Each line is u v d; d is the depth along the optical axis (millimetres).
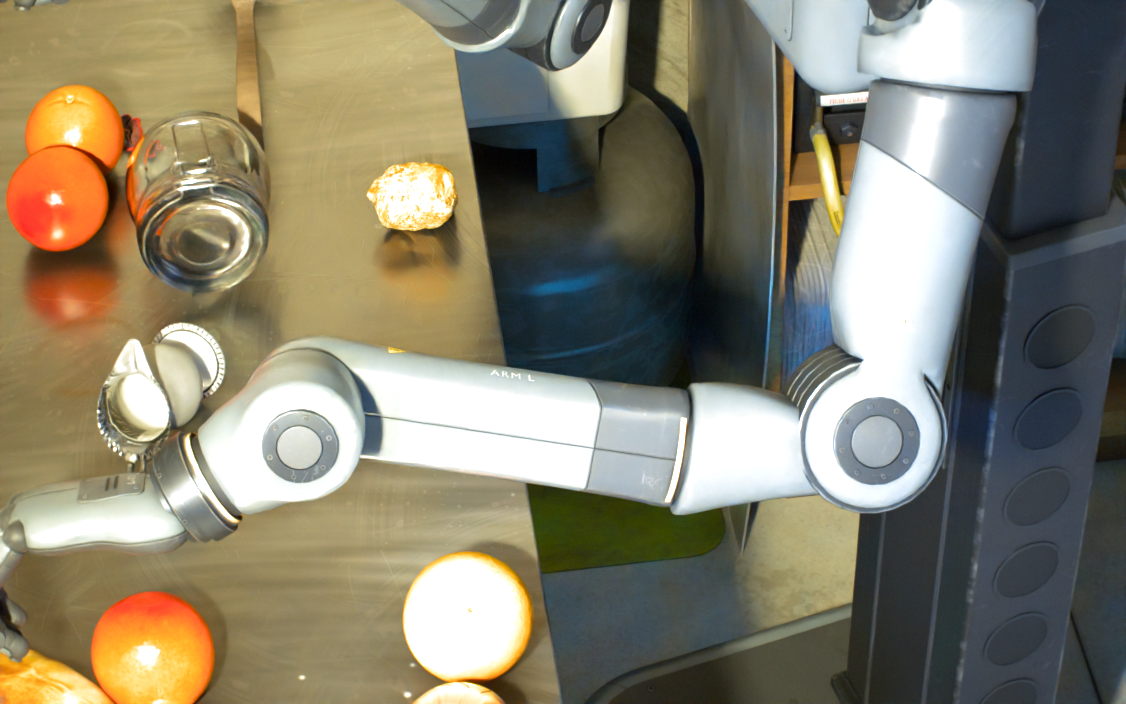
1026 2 1556
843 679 2562
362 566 1769
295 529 1796
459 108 2134
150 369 1772
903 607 2359
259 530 1796
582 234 2896
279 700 1685
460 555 1667
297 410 1492
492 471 1589
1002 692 2310
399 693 1687
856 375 1579
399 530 1793
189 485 1505
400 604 1744
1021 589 2222
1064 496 2162
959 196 1569
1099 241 1975
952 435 2145
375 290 1974
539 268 2890
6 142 2118
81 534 1511
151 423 1848
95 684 1654
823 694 2569
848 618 2641
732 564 3040
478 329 1940
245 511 1523
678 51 3209
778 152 2727
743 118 2838
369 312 1956
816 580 3018
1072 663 2915
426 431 1579
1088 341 2047
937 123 1557
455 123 2120
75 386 1904
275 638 1724
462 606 1637
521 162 2925
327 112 2135
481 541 1784
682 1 3160
